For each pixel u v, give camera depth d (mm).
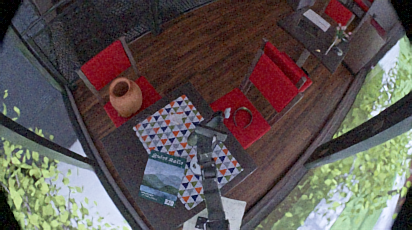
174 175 1011
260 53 1193
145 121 1125
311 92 2141
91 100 1965
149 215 926
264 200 1589
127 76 2098
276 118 1363
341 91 2189
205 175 725
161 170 1018
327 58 1420
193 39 2342
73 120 1717
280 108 1276
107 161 1726
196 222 971
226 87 2094
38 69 1356
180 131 1113
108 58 1211
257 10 2671
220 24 2478
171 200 959
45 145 844
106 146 1056
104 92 2010
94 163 1510
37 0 1821
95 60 1137
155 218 922
